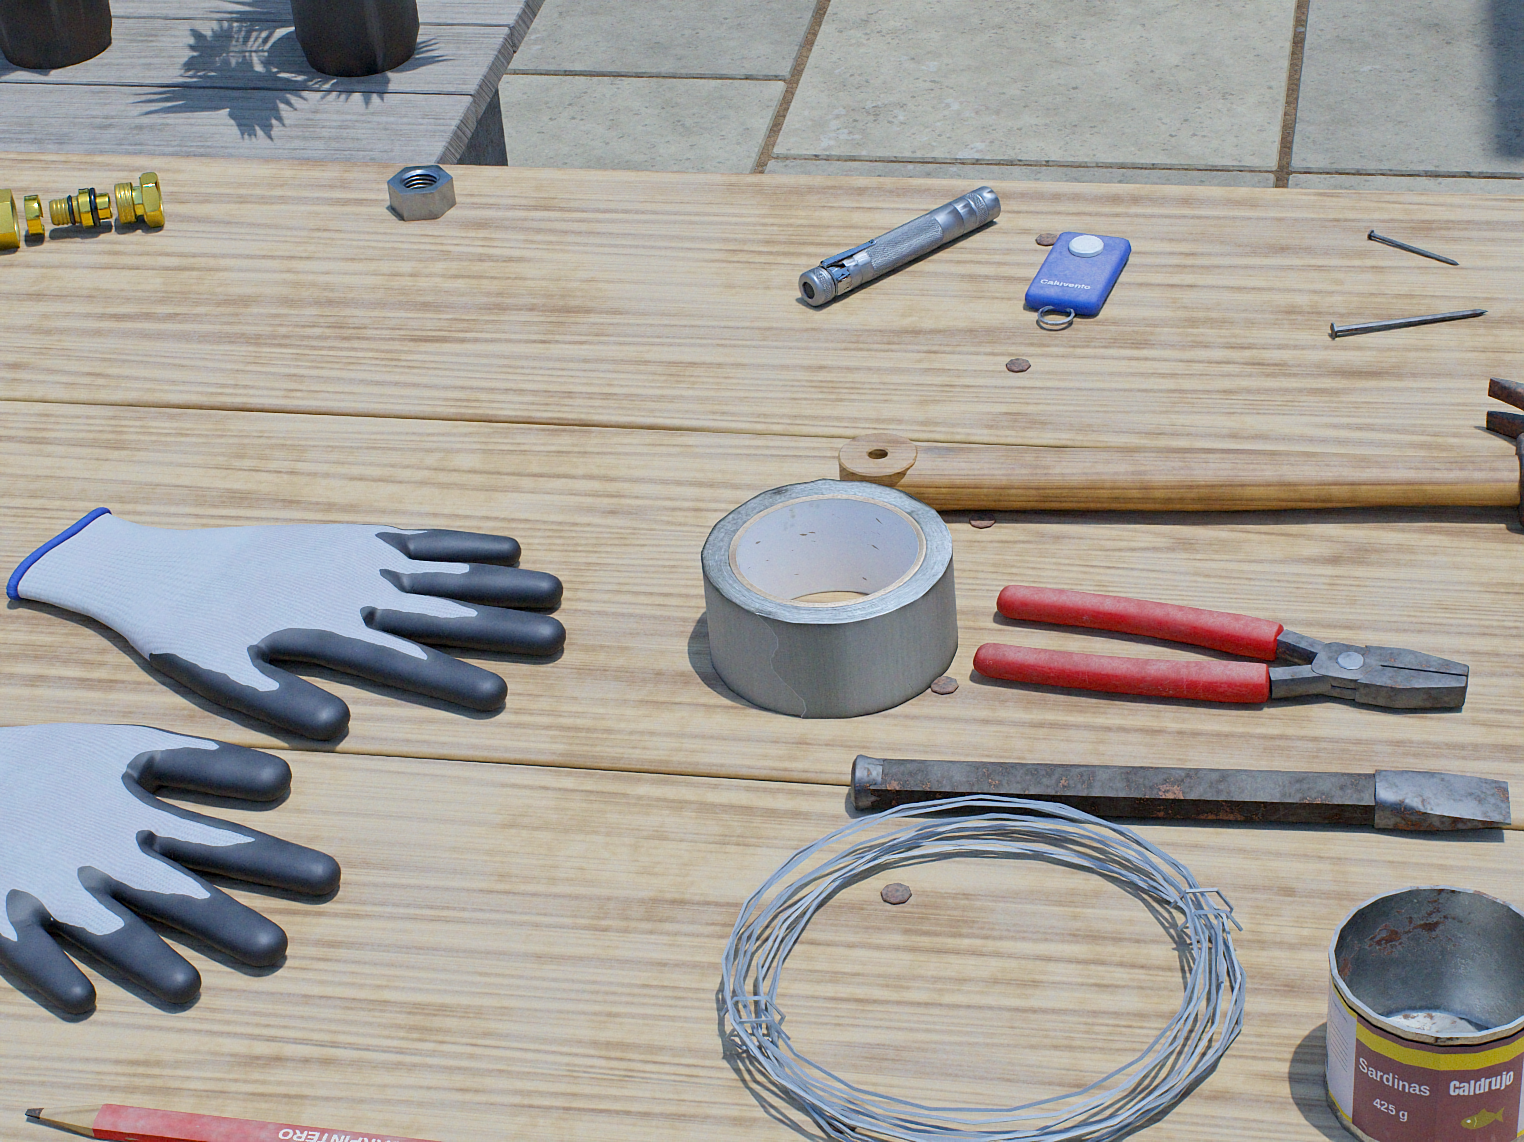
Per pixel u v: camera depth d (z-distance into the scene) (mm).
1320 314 1533
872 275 1580
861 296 1577
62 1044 1174
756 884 1220
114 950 1192
